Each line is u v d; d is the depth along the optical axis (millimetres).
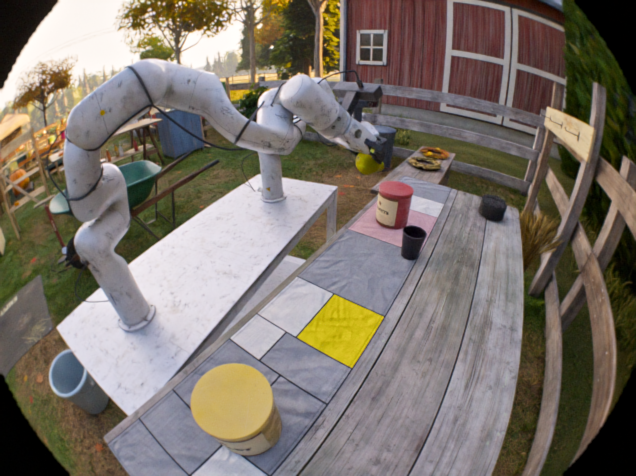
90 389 826
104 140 341
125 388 469
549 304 1299
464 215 995
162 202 2715
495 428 348
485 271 717
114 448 296
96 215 459
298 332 569
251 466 329
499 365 462
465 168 3235
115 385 469
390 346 534
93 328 596
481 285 670
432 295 651
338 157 3849
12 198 2982
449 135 3160
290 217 1106
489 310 594
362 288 680
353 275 722
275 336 559
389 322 588
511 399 389
